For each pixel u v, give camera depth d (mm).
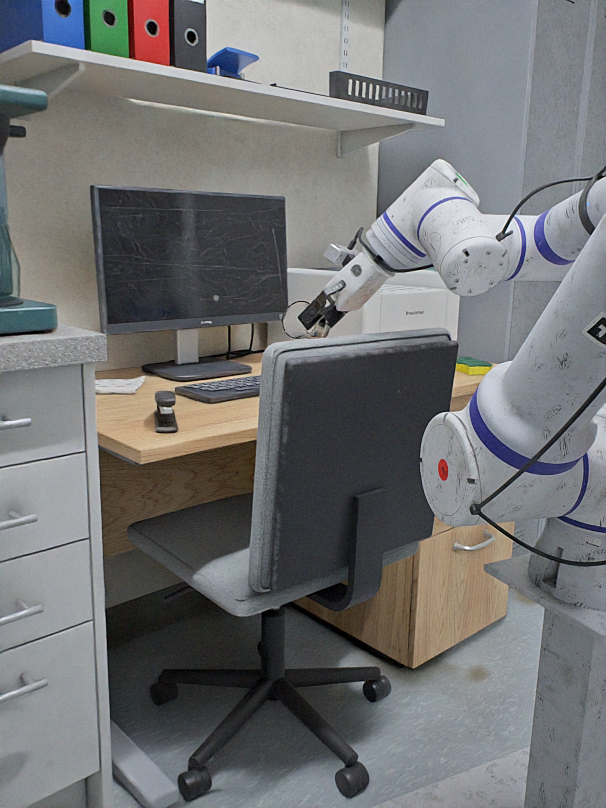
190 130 1822
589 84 2079
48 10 1256
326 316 1354
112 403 1438
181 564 1385
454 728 1632
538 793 1217
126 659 1867
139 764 1444
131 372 1755
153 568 1987
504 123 1942
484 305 2063
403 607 1791
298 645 1947
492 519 984
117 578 1916
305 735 1598
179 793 1426
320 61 2057
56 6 1307
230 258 1748
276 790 1439
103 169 1689
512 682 1805
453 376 1360
